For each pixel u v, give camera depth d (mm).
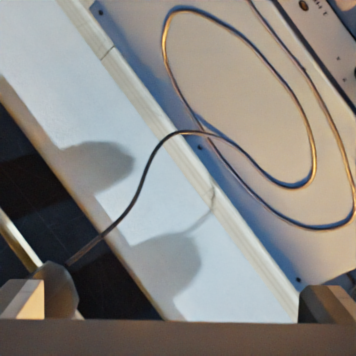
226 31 601
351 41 608
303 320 160
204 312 713
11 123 652
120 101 761
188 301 707
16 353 93
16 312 140
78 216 652
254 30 585
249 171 653
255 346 96
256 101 615
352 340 99
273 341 98
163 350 94
